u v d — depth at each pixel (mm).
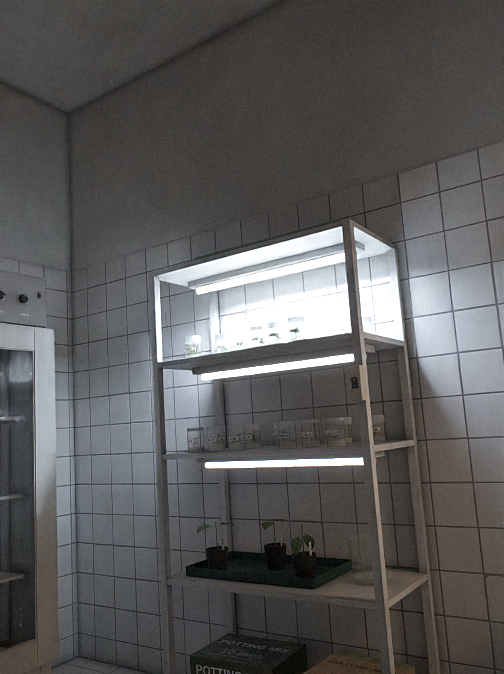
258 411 2590
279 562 2269
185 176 2964
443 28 2274
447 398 2137
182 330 2876
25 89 3273
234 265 2347
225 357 2201
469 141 2181
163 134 3077
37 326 2353
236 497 2614
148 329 3007
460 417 2105
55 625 2198
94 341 3228
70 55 3009
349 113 2472
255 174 2720
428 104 2282
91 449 3165
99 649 3004
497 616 1983
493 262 2090
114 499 3037
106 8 2697
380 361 2293
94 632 3035
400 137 2335
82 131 3454
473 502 2057
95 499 3115
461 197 2171
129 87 3257
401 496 2201
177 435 2836
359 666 2081
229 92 2850
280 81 2686
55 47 2941
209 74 2933
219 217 2818
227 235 2771
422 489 2160
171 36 2915
